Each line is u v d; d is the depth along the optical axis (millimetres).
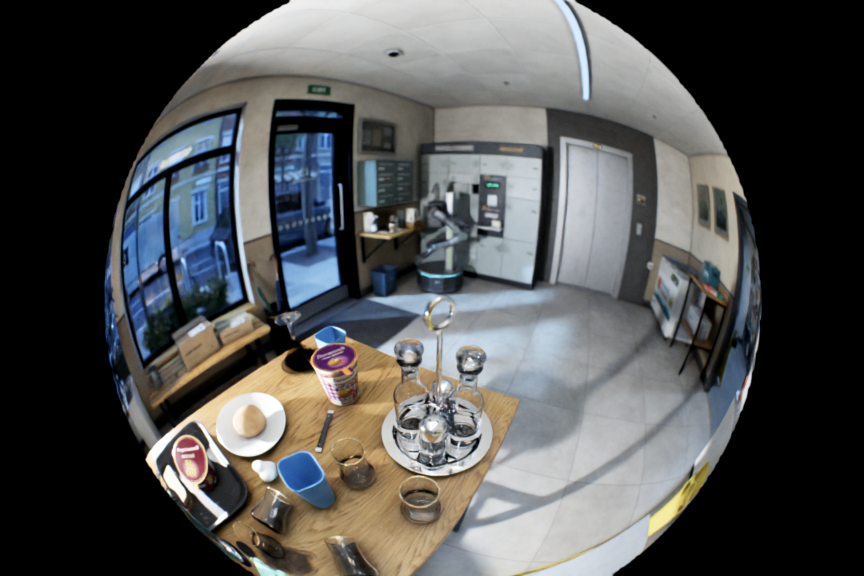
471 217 3510
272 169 1896
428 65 1790
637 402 1527
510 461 1296
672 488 554
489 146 3006
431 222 3087
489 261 3621
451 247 3238
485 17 753
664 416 1282
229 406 436
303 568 146
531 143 3118
